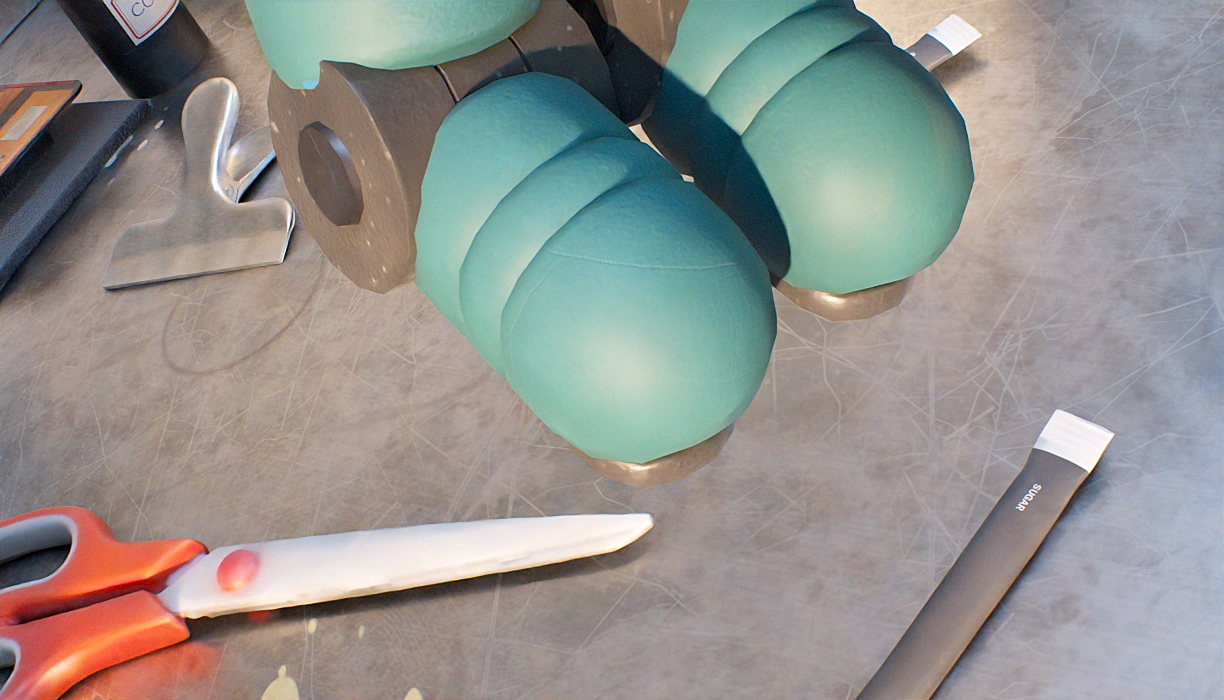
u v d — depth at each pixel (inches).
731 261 2.70
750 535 10.21
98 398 15.29
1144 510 8.89
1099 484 9.18
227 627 11.91
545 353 2.70
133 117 19.63
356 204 2.97
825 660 9.23
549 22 3.04
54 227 18.81
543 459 11.65
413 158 2.82
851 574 9.60
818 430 10.59
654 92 3.13
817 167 2.86
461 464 12.03
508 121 2.82
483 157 2.79
